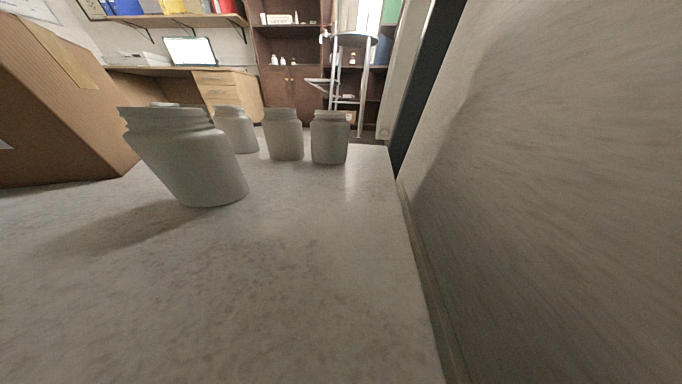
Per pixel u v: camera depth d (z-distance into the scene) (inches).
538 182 5.20
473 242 7.38
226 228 4.21
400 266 3.38
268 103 85.94
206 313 2.51
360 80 83.45
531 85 6.18
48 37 6.00
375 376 1.98
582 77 4.64
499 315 5.53
